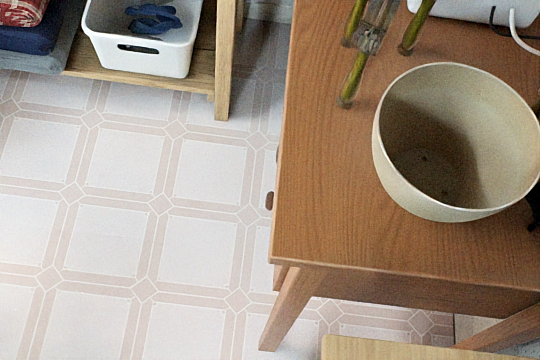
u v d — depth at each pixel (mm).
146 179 1506
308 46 796
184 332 1350
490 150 693
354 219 692
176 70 1441
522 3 785
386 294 962
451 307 995
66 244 1413
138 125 1572
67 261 1395
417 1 802
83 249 1411
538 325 898
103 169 1507
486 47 826
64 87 1601
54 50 1399
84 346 1316
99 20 1428
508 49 828
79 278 1380
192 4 1586
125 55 1400
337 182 711
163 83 1472
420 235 691
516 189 631
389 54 804
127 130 1562
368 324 1400
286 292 868
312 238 676
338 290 968
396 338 1392
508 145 672
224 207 1494
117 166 1514
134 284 1387
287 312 977
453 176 723
